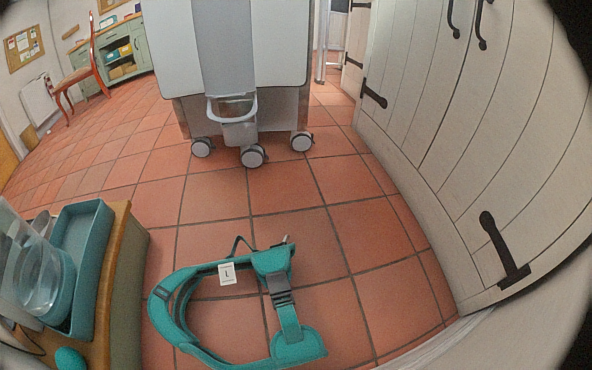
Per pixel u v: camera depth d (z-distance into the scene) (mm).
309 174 611
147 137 798
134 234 394
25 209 500
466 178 304
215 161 658
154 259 425
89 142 851
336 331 327
